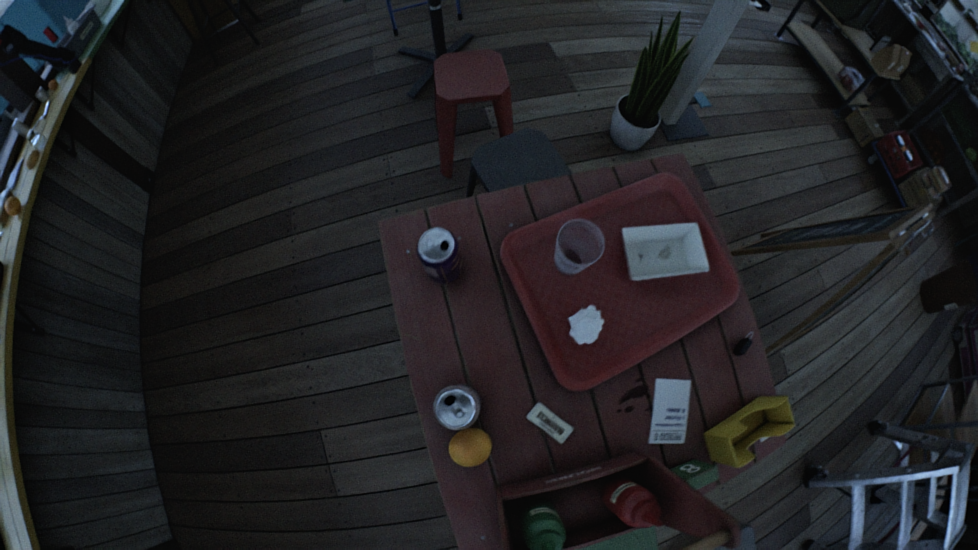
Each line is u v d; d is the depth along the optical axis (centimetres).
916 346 122.8
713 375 59.6
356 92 176.2
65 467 61.4
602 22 195.4
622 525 47.8
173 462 114.4
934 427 78.4
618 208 70.3
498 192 72.0
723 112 172.7
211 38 208.0
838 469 107.3
